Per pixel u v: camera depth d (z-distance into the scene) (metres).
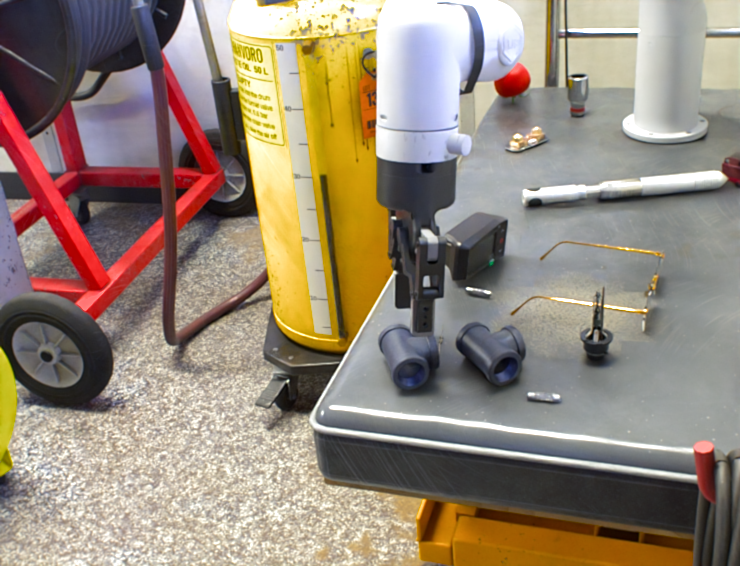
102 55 2.081
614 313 1.003
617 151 1.388
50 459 1.717
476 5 0.842
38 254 2.477
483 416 0.871
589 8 2.129
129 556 1.484
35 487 1.651
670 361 0.918
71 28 1.726
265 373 1.897
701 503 0.594
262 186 1.625
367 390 0.923
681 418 0.842
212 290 2.220
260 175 1.615
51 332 1.777
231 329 2.058
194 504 1.576
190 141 2.415
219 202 2.549
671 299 1.017
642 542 1.156
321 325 1.692
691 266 1.074
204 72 2.456
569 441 0.837
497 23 0.845
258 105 1.529
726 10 2.058
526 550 1.141
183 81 2.485
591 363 0.928
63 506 1.601
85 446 1.741
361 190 1.554
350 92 1.470
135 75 2.513
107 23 1.971
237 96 1.628
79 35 1.801
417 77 0.806
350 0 1.430
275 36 1.439
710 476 0.525
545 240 1.162
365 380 0.937
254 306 2.137
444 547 1.180
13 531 1.558
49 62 1.779
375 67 1.466
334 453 0.917
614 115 1.517
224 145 1.672
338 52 1.436
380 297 1.112
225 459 1.672
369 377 0.941
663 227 1.164
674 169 1.312
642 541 1.155
